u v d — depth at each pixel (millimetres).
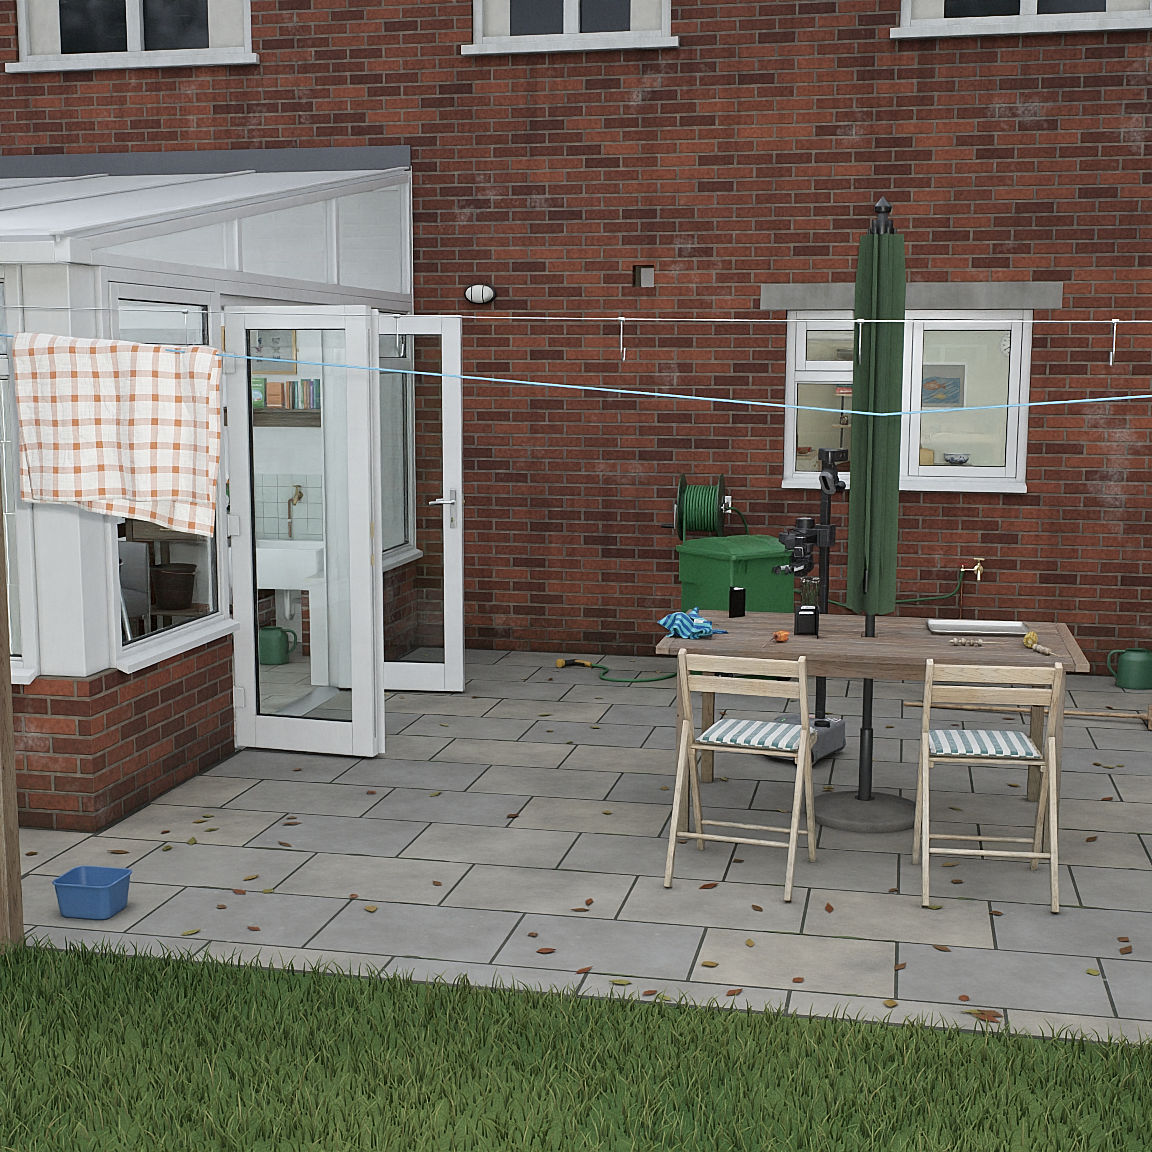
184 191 7941
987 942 4853
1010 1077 3937
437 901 5202
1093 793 6537
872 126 8832
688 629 6009
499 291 9412
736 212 9055
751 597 8470
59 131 9855
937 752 5328
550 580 9599
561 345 9379
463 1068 3906
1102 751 7242
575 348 9364
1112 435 8796
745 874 5488
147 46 9745
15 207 7049
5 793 4662
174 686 6558
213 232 9736
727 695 8430
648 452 9360
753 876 5467
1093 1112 3755
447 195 9395
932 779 6746
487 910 5120
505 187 9315
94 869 5181
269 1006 4194
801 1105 3785
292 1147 3536
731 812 6243
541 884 5377
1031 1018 4291
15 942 4742
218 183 8567
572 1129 3663
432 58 9298
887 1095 3798
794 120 8916
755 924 5001
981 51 8656
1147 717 7768
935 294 8885
